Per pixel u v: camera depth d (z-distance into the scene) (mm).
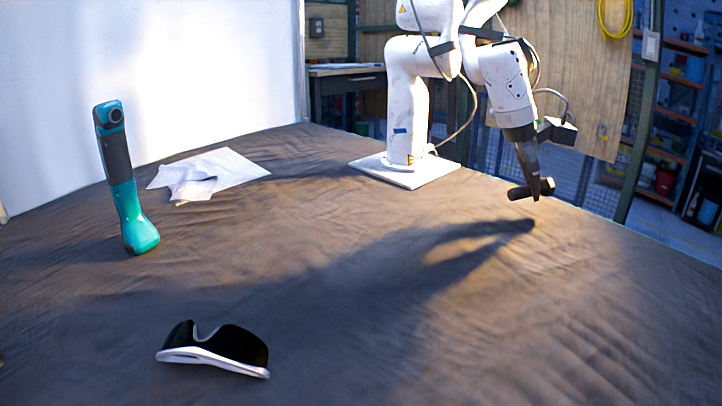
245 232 528
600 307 351
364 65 1567
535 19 1105
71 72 567
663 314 311
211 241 498
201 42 856
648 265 417
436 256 478
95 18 561
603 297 368
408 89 679
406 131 721
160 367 265
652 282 376
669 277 378
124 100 741
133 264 421
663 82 5422
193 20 802
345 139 1021
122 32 648
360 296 401
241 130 1099
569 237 514
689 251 1591
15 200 520
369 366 303
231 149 949
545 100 1221
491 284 416
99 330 286
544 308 366
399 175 734
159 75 801
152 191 673
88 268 391
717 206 1713
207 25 846
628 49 862
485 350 316
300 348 321
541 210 607
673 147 2115
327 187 694
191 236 508
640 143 974
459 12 588
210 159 866
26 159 525
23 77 452
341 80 1485
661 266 408
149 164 854
